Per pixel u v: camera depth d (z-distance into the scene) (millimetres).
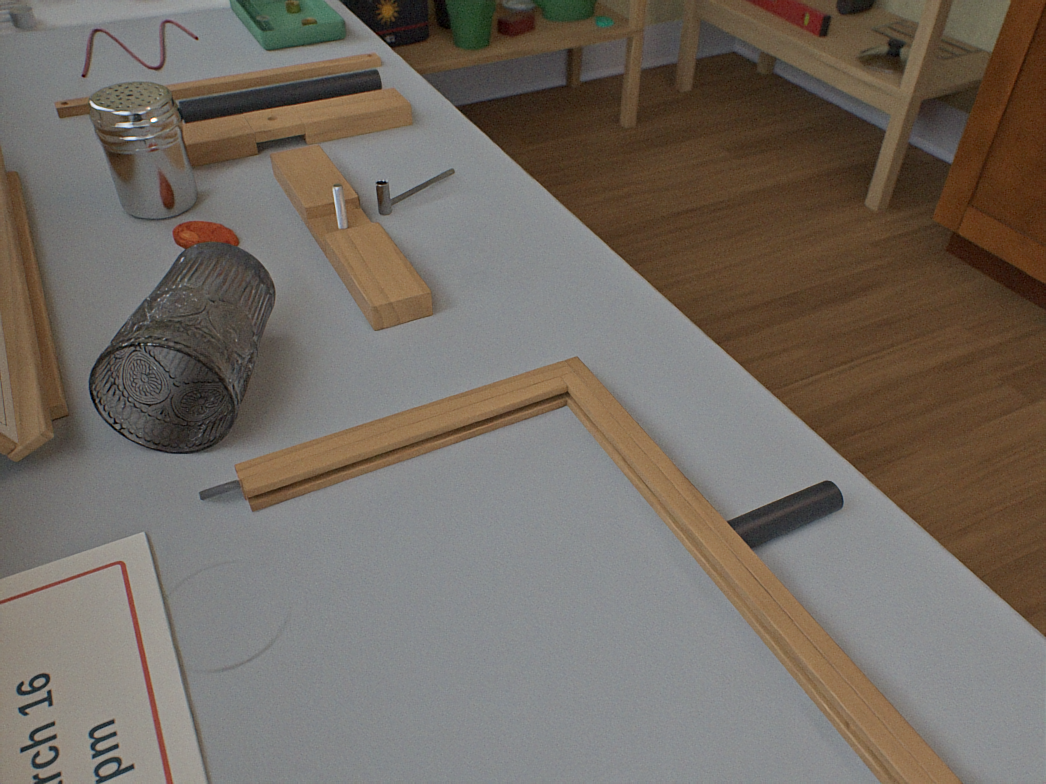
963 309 1943
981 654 434
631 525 493
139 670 418
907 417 1676
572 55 2784
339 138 858
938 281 2026
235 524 491
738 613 450
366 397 573
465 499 506
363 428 524
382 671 423
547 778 385
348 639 436
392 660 427
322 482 509
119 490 510
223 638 436
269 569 468
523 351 611
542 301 657
